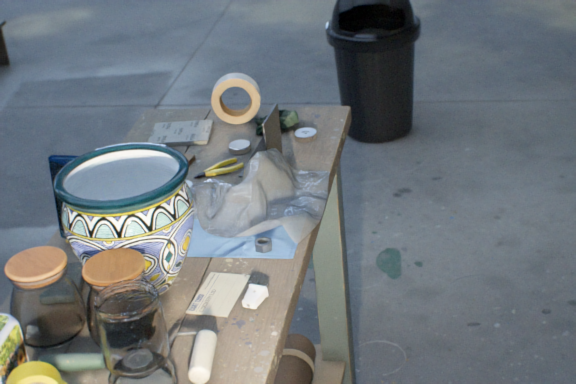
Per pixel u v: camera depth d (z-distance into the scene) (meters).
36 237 3.864
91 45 5.806
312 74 5.087
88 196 1.798
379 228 3.684
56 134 4.719
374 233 3.655
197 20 6.030
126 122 4.767
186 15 6.137
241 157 2.224
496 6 5.747
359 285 3.367
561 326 3.068
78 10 6.438
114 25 6.095
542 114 4.416
